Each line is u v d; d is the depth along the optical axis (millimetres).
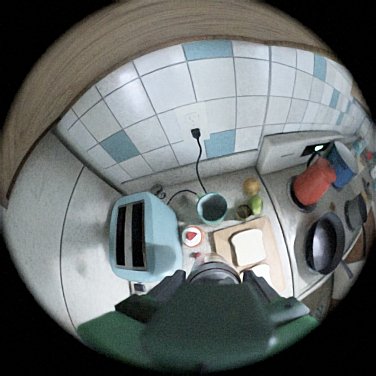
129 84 174
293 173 406
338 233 154
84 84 113
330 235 182
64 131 202
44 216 120
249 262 259
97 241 284
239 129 319
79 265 172
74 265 155
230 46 118
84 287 140
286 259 238
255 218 354
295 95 192
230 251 304
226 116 280
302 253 229
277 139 308
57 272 87
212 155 407
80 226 238
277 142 302
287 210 338
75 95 129
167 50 126
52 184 167
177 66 162
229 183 454
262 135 342
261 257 255
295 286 161
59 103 85
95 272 213
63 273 104
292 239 275
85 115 195
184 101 236
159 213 282
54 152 176
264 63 138
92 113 199
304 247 233
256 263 259
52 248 111
